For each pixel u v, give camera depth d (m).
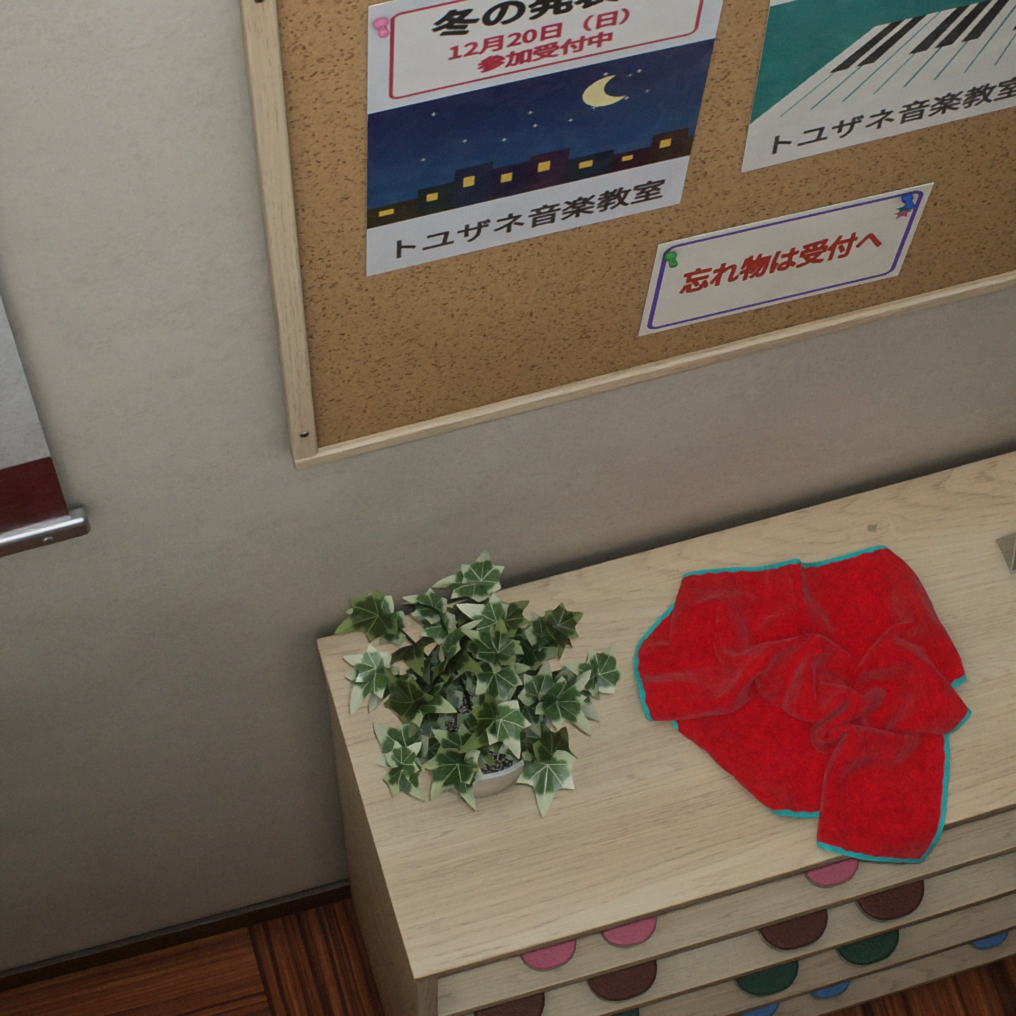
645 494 2.143
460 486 2.015
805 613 2.189
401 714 1.999
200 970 2.942
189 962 2.945
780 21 1.501
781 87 1.572
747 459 2.140
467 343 1.767
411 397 1.817
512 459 1.998
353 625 2.033
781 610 2.199
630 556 2.231
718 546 2.238
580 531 2.175
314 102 1.436
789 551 2.238
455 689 2.037
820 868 2.342
